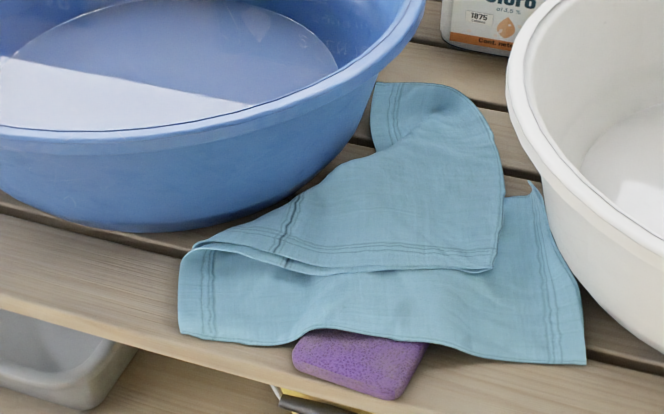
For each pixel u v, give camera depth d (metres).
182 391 1.086
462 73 0.739
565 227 0.507
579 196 0.425
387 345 0.515
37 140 0.459
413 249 0.563
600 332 0.539
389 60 0.522
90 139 0.458
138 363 1.117
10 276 0.576
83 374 0.958
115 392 1.085
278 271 0.573
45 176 0.522
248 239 0.572
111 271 0.579
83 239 0.600
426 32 0.785
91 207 0.551
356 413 0.857
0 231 0.606
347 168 0.599
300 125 0.526
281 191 0.589
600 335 0.537
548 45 0.545
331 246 0.578
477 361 0.524
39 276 0.576
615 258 0.460
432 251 0.564
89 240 0.599
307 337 0.519
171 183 0.525
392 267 0.549
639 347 0.530
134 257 0.588
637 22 0.611
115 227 0.585
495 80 0.731
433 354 0.528
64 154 0.465
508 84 0.493
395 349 0.513
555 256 0.560
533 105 0.479
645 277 0.447
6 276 0.576
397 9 0.585
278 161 0.549
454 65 0.747
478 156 0.633
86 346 1.132
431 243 0.570
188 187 0.534
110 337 0.558
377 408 0.514
